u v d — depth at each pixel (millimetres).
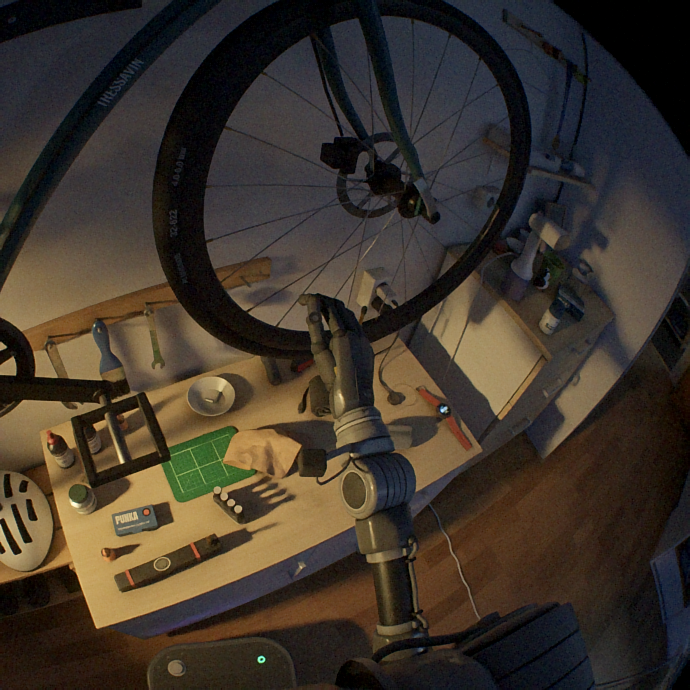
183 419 991
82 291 744
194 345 1005
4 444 967
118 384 907
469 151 794
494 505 1486
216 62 278
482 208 928
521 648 130
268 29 255
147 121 528
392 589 430
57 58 368
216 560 813
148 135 550
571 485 1521
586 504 1460
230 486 903
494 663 134
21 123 432
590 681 102
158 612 811
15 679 1066
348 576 1350
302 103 590
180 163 360
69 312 768
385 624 429
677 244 554
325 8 242
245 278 875
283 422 994
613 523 1386
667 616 911
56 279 695
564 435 1440
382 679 133
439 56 531
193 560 788
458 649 161
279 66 511
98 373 936
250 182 704
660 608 1011
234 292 921
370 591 1318
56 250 648
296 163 701
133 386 1025
